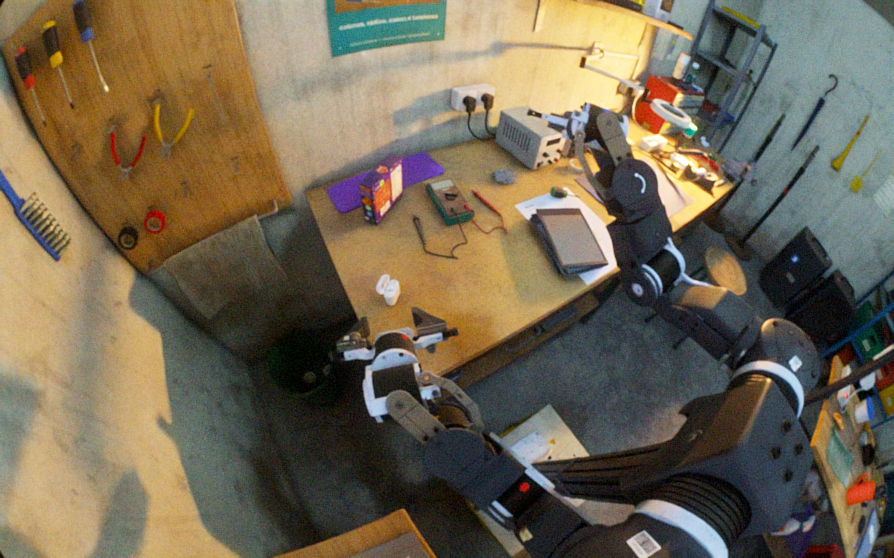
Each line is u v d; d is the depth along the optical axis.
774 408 0.151
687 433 0.227
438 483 1.124
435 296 0.677
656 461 0.228
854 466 0.369
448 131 0.959
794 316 1.568
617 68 1.056
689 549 0.117
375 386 0.294
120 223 0.508
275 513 0.773
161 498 0.356
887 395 0.617
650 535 0.146
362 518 1.009
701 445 0.186
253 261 0.834
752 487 0.124
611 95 1.187
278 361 1.138
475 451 0.292
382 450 1.186
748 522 0.123
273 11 0.424
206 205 0.662
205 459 0.604
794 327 0.226
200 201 0.643
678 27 0.757
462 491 0.294
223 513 0.527
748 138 1.731
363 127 0.793
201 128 0.515
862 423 0.464
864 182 0.845
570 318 1.350
